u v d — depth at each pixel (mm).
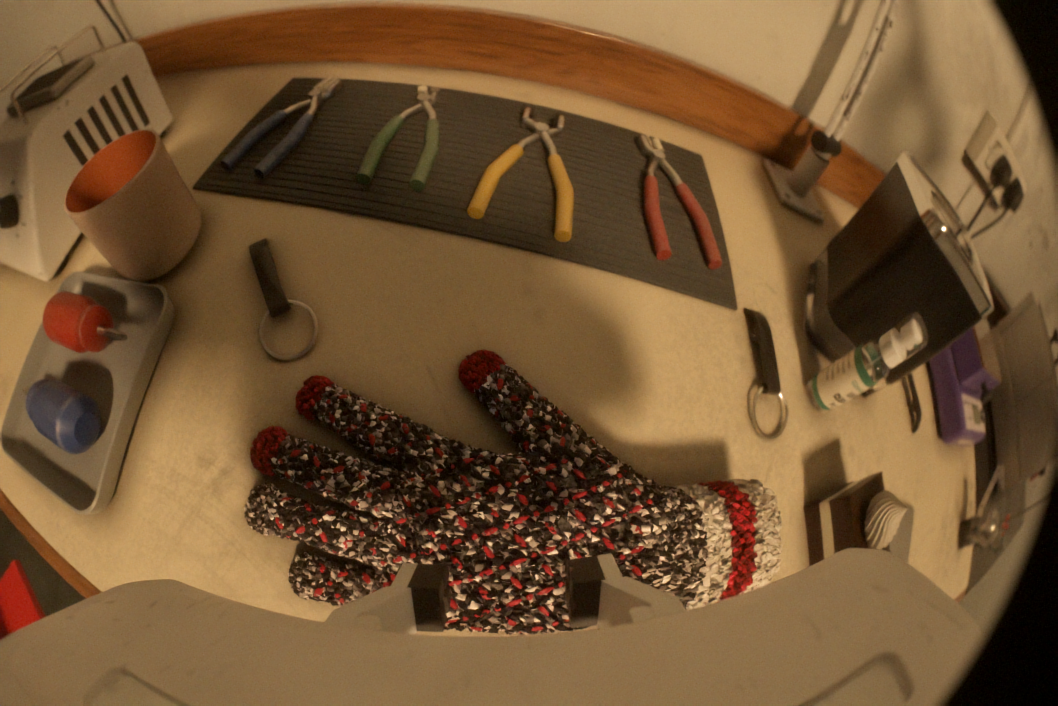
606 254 243
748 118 297
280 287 220
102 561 145
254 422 193
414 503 160
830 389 168
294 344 215
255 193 272
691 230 255
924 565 93
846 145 253
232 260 245
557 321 222
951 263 81
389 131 286
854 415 181
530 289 233
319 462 169
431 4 315
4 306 229
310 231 256
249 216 264
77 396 162
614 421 193
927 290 105
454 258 244
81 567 140
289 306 217
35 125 175
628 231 252
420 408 198
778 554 115
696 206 253
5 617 156
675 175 271
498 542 142
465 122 312
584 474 154
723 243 252
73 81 202
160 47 373
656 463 180
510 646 59
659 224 241
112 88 235
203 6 338
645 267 238
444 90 338
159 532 159
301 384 204
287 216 263
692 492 146
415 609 97
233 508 170
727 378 202
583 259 241
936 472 134
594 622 87
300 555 154
